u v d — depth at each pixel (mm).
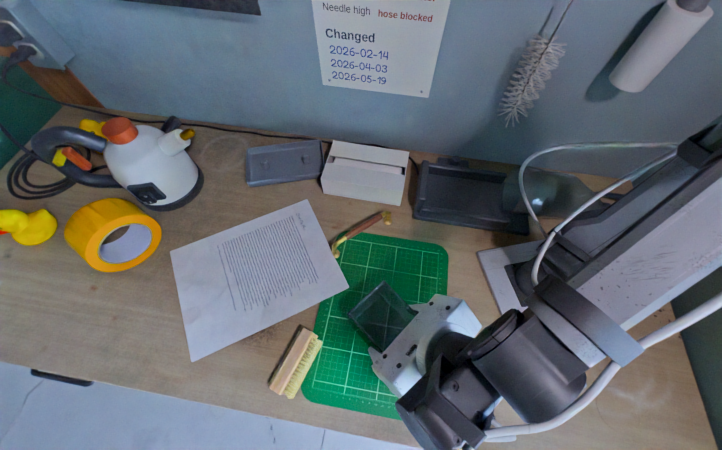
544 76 495
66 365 462
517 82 479
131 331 487
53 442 1109
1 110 649
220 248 559
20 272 533
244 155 672
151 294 517
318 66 549
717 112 498
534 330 196
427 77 529
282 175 643
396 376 308
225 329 490
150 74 632
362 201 616
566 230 393
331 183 588
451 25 452
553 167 668
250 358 470
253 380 455
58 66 594
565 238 385
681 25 360
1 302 507
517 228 574
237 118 702
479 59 489
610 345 177
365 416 435
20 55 546
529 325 198
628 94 497
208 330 489
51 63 590
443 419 213
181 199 586
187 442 1114
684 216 172
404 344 346
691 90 475
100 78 666
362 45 499
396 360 330
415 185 638
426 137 654
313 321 499
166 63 600
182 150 566
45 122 733
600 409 443
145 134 516
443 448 214
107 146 507
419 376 317
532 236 582
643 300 178
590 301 189
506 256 550
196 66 595
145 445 1108
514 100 510
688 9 355
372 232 582
